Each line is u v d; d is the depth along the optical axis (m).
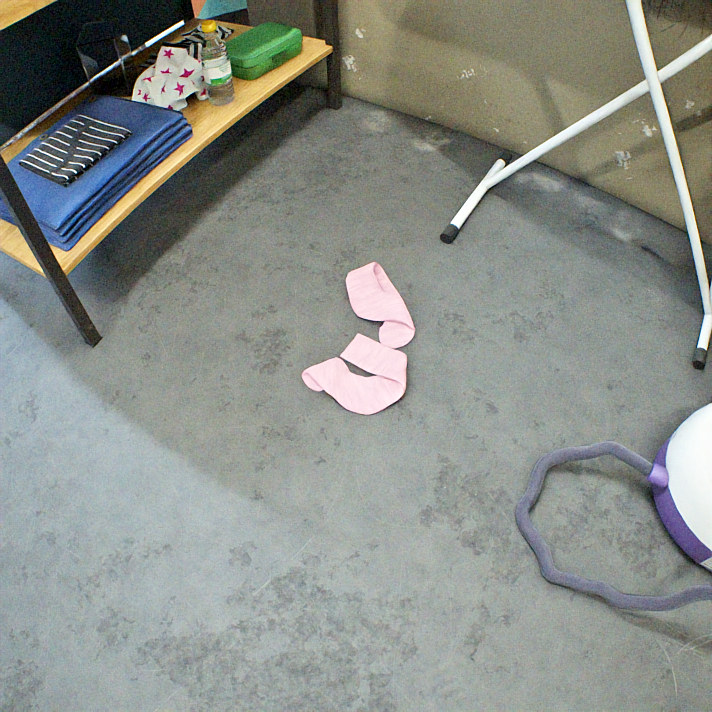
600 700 0.812
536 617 0.891
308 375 1.108
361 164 1.432
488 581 0.926
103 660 0.865
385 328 1.162
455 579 0.930
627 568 0.921
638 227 1.321
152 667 0.862
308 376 1.115
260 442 1.060
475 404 1.087
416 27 1.288
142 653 0.873
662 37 0.988
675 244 1.295
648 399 1.082
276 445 1.057
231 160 1.461
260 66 1.270
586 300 1.204
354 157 1.448
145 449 1.058
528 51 1.184
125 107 1.163
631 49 1.041
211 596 0.924
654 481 0.915
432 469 1.027
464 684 0.843
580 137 1.298
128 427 1.081
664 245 1.292
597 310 1.191
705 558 0.866
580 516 0.973
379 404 1.080
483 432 1.059
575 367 1.122
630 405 1.077
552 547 0.949
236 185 1.407
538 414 1.073
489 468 1.024
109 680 0.848
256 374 1.130
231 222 1.339
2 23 0.651
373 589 0.927
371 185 1.389
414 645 0.879
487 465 1.027
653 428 1.050
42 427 1.085
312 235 1.308
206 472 1.034
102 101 1.188
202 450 1.055
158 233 1.334
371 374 1.124
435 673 0.855
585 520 0.969
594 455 0.961
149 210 1.378
